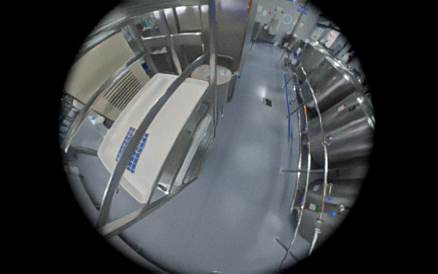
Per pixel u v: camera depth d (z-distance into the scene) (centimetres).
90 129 149.5
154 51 140.4
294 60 307.1
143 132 16.2
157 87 45.9
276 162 128.9
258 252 69.1
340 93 87.4
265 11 254.1
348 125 56.2
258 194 109.8
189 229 88.0
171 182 38.8
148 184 25.6
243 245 76.6
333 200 47.2
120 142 31.7
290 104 181.2
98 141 136.6
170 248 71.3
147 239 73.0
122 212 85.9
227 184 117.4
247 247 74.7
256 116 164.9
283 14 231.3
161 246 71.0
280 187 111.9
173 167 44.0
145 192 24.3
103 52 23.5
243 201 106.5
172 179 39.4
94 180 99.5
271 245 72.3
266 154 135.0
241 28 61.1
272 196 107.1
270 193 109.2
